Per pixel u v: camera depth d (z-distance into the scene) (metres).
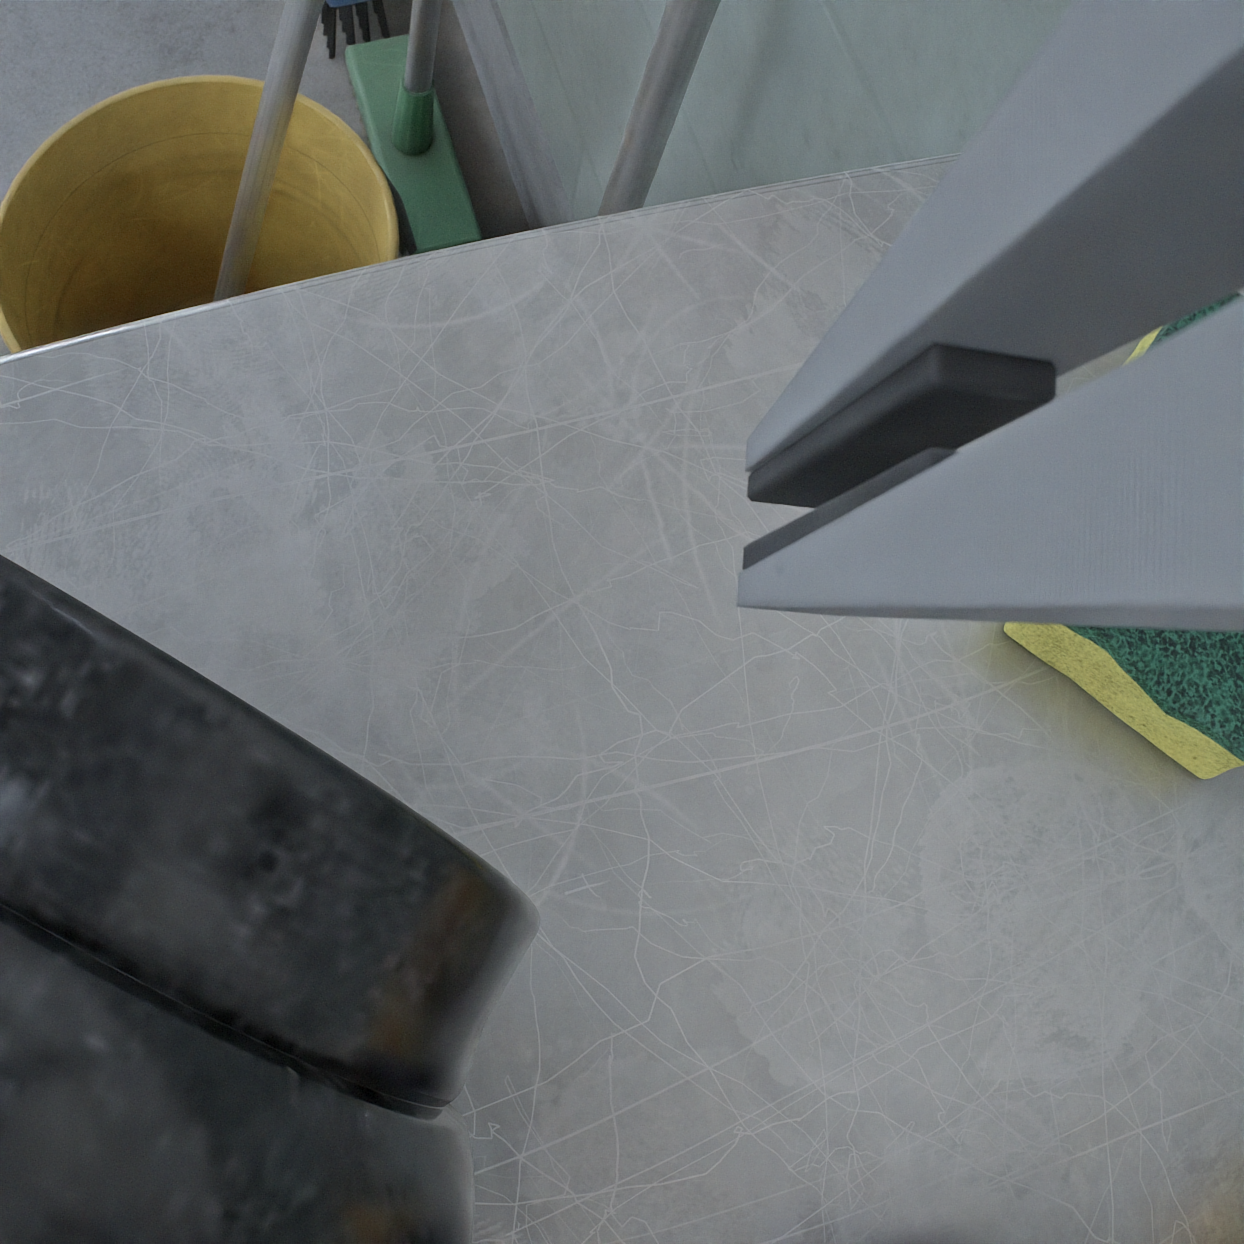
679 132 0.904
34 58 1.340
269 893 0.146
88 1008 0.129
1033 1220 0.280
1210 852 0.309
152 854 0.139
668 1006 0.283
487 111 1.390
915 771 0.305
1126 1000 0.296
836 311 0.335
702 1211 0.272
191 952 0.139
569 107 1.146
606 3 0.973
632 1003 0.282
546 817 0.291
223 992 0.141
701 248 0.335
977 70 0.540
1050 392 0.061
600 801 0.293
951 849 0.301
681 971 0.285
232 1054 0.138
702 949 0.287
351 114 1.368
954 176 0.054
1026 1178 0.282
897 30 0.591
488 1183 0.268
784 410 0.081
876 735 0.306
